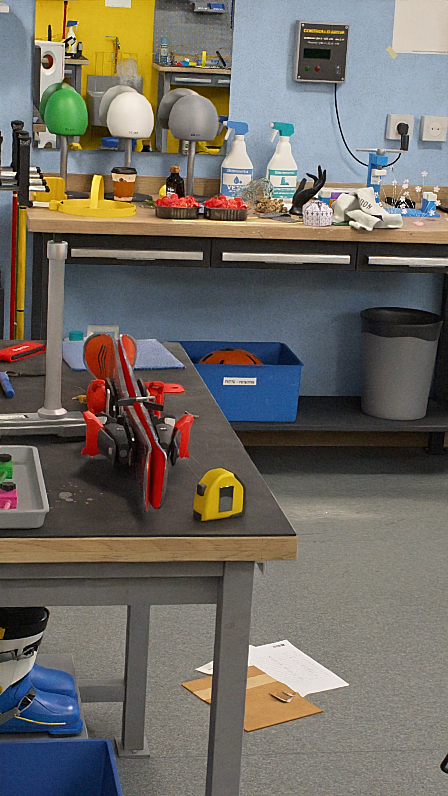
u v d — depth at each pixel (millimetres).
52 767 2821
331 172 5559
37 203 5001
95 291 5529
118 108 5174
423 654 4094
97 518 2281
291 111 5478
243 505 2321
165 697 3770
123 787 3351
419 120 5563
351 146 5547
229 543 2251
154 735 3583
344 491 5335
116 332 5363
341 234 4978
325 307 5688
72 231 4831
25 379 2998
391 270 5090
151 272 5545
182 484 2451
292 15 5391
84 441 2638
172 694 3787
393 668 4001
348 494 5307
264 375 5307
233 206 4964
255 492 2435
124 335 2967
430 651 4115
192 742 3561
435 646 4147
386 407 5465
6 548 2196
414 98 5539
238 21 5366
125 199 5149
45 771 2821
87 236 4893
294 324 5685
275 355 5625
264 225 4937
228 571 2317
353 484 5413
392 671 3984
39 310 5433
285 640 4116
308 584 4512
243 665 2361
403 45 5482
